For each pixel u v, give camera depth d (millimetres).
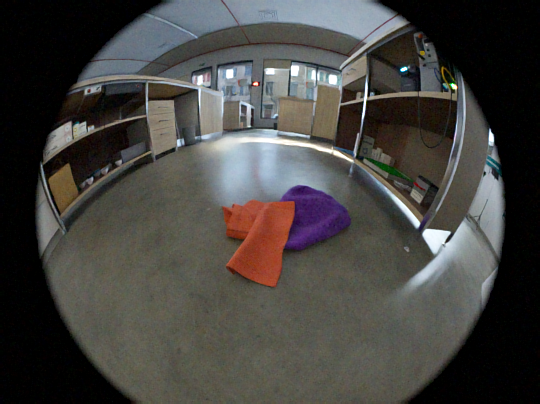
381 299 186
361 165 623
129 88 333
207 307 184
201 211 402
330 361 109
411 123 401
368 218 422
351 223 395
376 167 529
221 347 130
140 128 782
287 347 139
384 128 764
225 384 74
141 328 104
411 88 151
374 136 911
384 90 433
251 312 189
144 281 186
